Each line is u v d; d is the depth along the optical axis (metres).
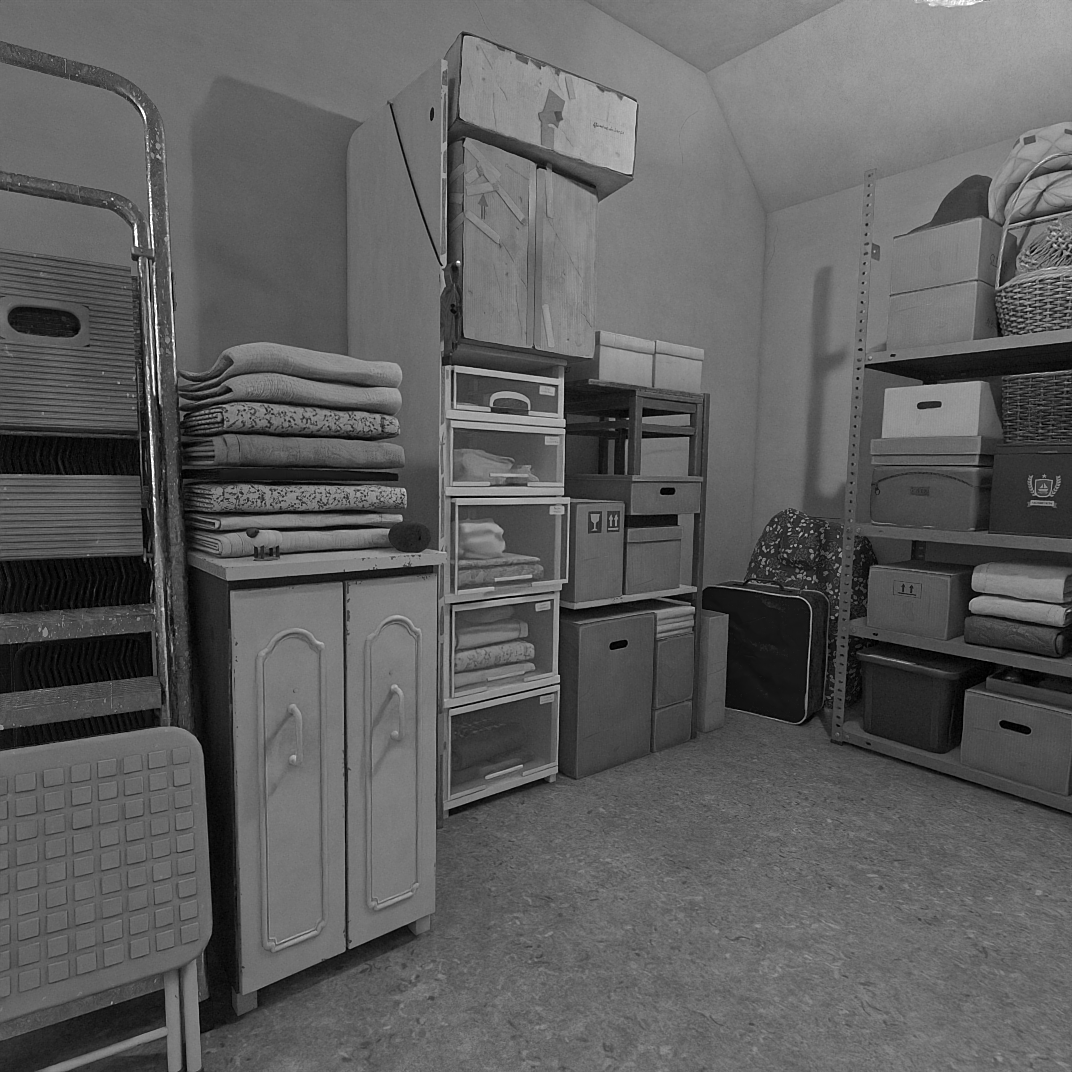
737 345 3.452
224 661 1.190
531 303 1.909
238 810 1.181
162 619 1.197
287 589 1.202
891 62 2.717
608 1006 1.274
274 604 1.190
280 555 1.284
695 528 2.516
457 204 1.773
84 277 1.208
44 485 1.129
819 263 3.312
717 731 2.662
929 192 2.928
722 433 3.435
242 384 1.219
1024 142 2.269
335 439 1.344
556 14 2.597
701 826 1.936
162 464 1.304
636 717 2.367
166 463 1.306
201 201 1.902
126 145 1.784
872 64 2.758
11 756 1.005
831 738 2.571
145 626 1.229
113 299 1.224
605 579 2.228
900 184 3.016
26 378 1.142
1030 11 2.382
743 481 3.577
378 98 2.192
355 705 1.300
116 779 1.062
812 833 1.910
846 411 3.243
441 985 1.318
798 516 3.141
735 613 2.859
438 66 1.723
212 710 1.264
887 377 3.094
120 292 1.232
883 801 2.108
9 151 1.639
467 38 1.726
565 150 1.872
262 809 1.202
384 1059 1.150
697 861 1.760
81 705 1.099
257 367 1.238
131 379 1.220
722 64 3.069
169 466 1.308
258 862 1.210
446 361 1.751
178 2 1.830
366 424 1.370
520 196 1.859
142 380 1.273
